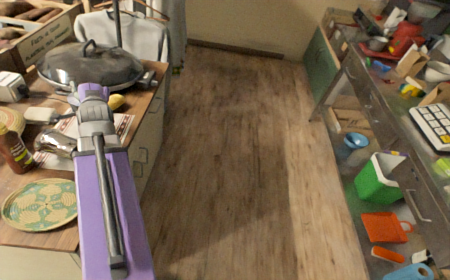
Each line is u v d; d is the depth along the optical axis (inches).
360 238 61.91
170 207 70.54
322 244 69.47
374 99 64.53
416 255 58.87
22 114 39.74
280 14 126.10
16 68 50.67
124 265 16.39
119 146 23.16
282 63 140.58
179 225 67.31
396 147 57.26
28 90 45.49
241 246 65.80
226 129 96.21
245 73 127.21
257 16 127.42
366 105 65.19
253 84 121.13
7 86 42.65
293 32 132.25
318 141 99.17
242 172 82.87
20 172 35.29
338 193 82.63
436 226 41.60
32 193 33.75
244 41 137.31
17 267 38.85
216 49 140.71
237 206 73.83
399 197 66.61
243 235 67.95
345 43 94.19
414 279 49.06
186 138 89.92
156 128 67.78
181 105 102.26
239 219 71.04
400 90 64.47
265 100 113.36
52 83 46.79
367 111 63.41
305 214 75.30
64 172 36.93
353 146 82.08
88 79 46.42
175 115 97.52
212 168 82.21
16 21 57.64
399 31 72.93
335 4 121.34
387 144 56.82
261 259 64.23
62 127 42.79
